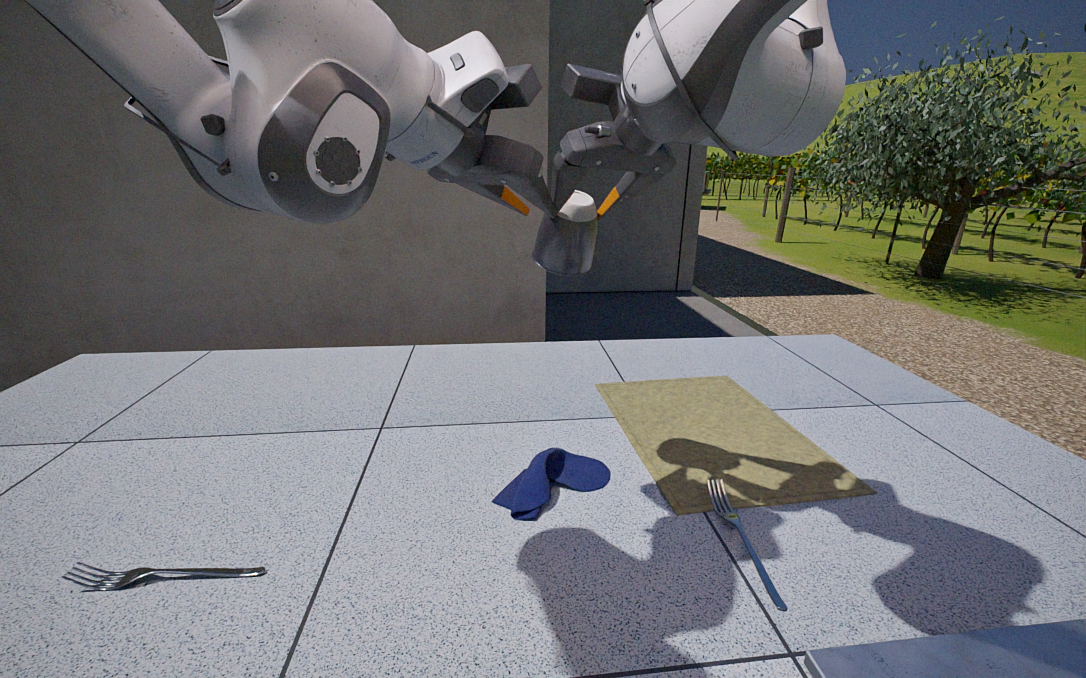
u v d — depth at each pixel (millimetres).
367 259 1337
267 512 649
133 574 540
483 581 549
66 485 693
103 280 1257
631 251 5281
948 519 662
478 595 531
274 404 931
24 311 1253
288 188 340
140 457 761
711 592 541
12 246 1204
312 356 1159
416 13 1174
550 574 560
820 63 354
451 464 759
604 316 4557
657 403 958
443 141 432
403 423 874
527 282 1424
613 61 4661
